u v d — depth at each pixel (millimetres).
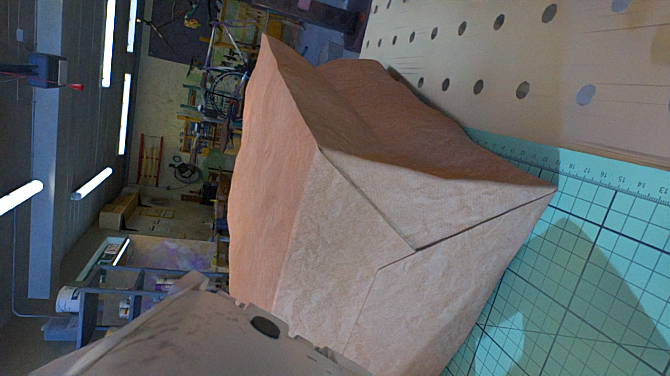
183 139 6517
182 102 6545
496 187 219
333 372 65
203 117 2703
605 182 205
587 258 208
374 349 269
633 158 196
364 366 276
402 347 275
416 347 279
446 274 246
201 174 6942
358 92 385
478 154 274
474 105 323
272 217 248
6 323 3213
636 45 202
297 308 231
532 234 245
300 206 196
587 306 205
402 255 229
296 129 211
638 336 180
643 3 202
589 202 211
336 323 247
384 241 220
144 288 3390
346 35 2620
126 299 3228
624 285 189
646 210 184
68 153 4027
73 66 3833
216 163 6973
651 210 182
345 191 196
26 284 3498
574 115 231
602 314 197
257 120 407
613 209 199
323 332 248
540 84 259
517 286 250
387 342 268
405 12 480
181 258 4165
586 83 227
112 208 5316
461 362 291
